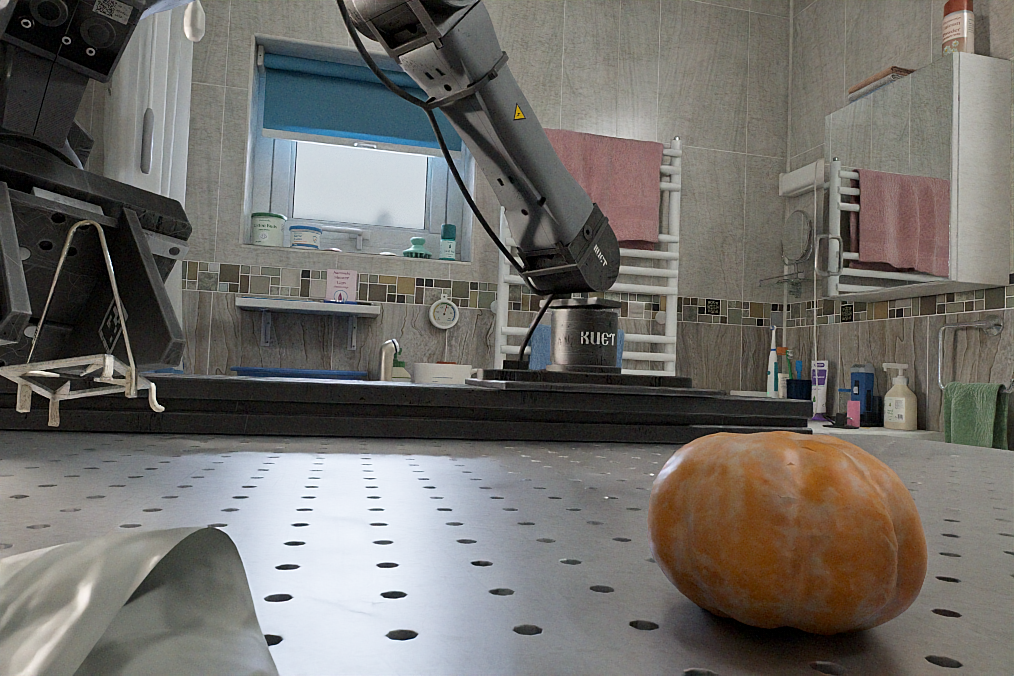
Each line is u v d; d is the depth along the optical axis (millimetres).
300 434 525
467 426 552
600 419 584
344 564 189
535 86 2057
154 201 293
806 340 2125
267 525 231
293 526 231
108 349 253
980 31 1596
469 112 544
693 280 2158
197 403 516
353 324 1827
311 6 1910
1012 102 1511
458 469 384
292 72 1980
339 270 1847
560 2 2086
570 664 129
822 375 1980
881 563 136
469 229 2026
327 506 267
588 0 2108
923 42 1752
